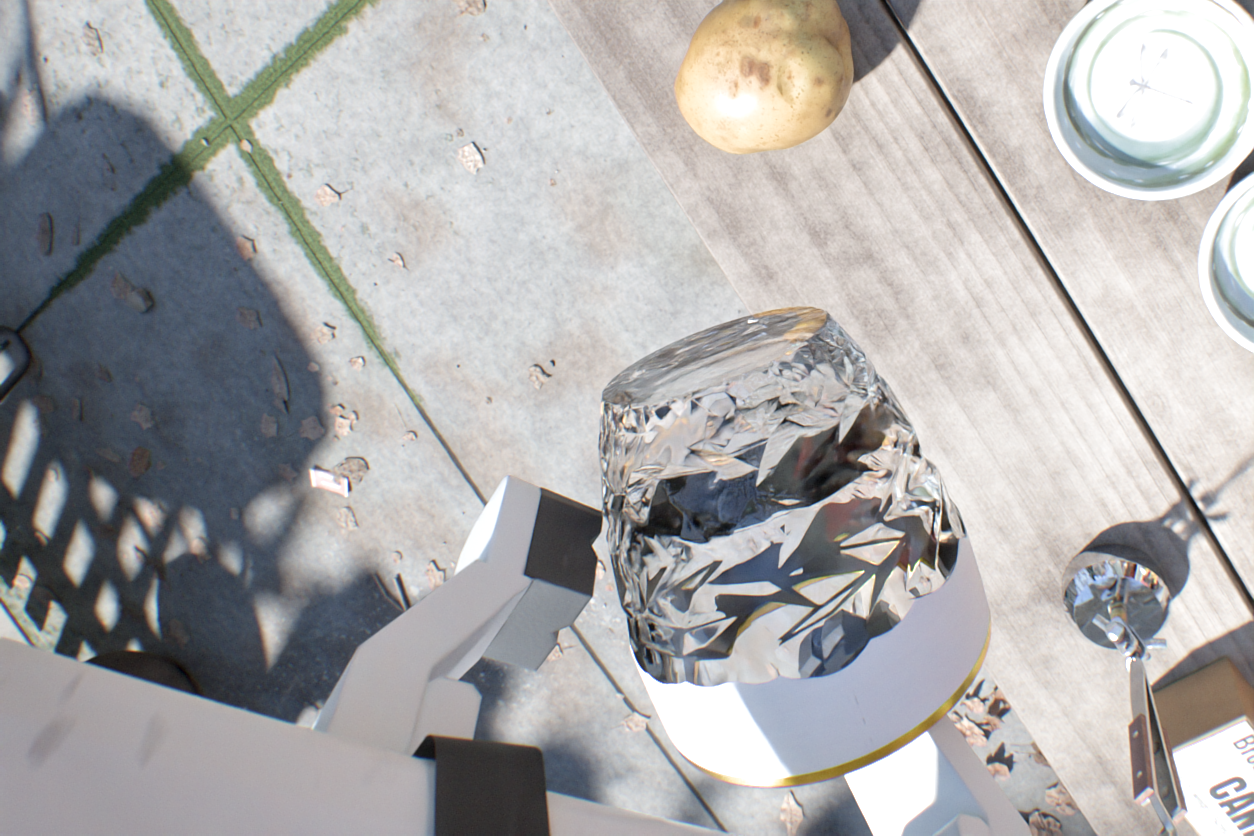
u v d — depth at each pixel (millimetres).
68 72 1535
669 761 1575
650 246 1346
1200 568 436
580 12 442
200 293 1576
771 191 441
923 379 446
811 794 1520
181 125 1500
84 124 1553
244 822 61
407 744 80
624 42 441
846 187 432
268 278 1530
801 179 436
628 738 1584
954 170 418
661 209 1328
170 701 65
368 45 1378
